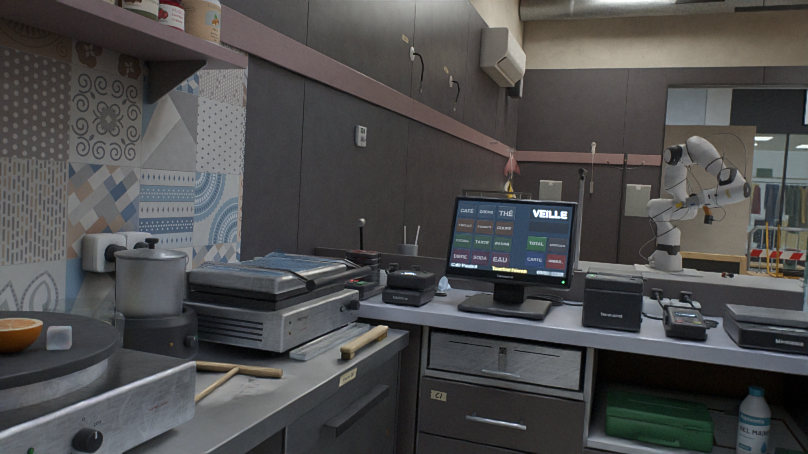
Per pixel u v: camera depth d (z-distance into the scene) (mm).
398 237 3221
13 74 1142
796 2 5256
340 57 2435
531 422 1653
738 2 5391
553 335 1602
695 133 6962
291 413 1090
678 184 3297
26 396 721
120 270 1236
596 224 6202
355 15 2538
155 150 1500
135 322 1204
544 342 1686
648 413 1613
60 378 759
